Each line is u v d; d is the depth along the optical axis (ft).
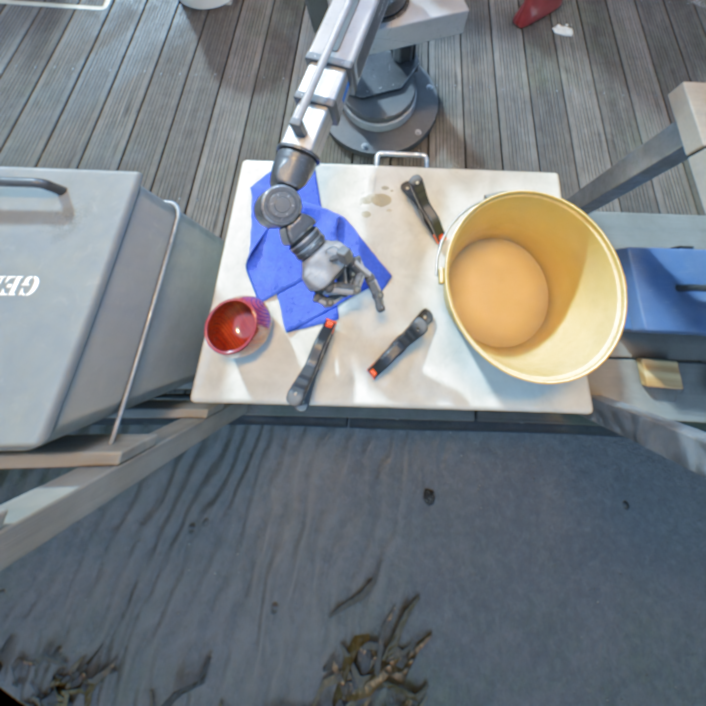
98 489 1.832
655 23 5.951
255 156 4.787
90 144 4.776
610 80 5.467
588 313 2.008
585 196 3.208
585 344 1.865
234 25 5.643
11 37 5.406
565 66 5.542
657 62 5.632
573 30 5.833
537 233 2.353
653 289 2.984
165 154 4.755
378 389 2.307
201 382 2.291
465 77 5.399
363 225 2.722
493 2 6.011
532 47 5.665
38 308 1.865
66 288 1.904
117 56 5.343
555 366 1.815
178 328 2.712
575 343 1.940
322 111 2.271
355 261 2.223
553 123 5.136
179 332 2.729
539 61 5.561
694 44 5.796
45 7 5.653
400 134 4.809
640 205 4.695
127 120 4.933
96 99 5.047
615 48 5.715
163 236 2.462
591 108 5.257
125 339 2.150
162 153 4.773
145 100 5.067
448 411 3.736
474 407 2.289
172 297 2.610
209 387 2.282
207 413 2.860
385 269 2.577
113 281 2.024
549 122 5.140
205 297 3.110
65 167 4.642
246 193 2.789
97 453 1.963
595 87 5.427
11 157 4.670
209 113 5.017
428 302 2.523
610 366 3.191
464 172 2.917
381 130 4.778
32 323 1.838
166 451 2.357
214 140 4.861
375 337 2.425
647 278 3.017
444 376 2.348
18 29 5.468
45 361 1.776
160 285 2.414
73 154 4.715
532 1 5.457
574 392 2.336
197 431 2.723
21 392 1.726
